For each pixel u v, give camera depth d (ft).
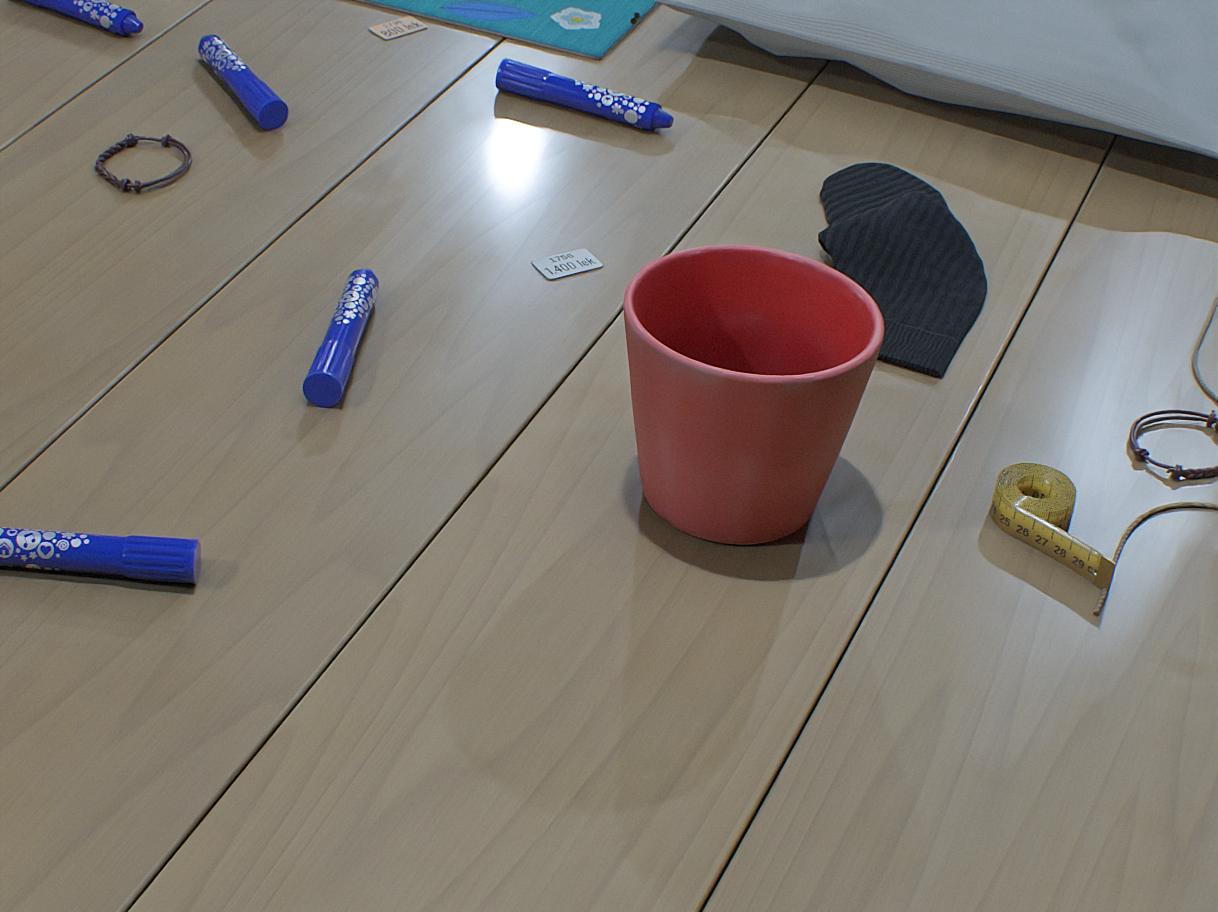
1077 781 2.901
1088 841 2.812
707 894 2.704
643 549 3.227
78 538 3.063
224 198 3.929
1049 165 4.257
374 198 3.963
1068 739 2.965
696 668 3.031
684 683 3.005
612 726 2.928
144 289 3.677
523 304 3.720
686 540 3.251
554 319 3.691
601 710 2.951
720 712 2.964
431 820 2.766
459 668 2.996
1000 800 2.864
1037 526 3.275
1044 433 3.534
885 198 4.067
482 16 4.560
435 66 4.390
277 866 2.682
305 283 3.725
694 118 4.291
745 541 3.238
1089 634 3.144
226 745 2.843
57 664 2.937
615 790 2.833
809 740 2.932
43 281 3.676
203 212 3.886
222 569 3.121
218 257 3.771
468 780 2.828
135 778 2.781
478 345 3.614
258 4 4.568
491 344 3.619
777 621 3.121
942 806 2.849
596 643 3.057
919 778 2.888
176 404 3.426
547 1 4.643
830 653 3.074
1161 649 3.128
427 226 3.898
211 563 3.130
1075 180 4.218
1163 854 2.800
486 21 4.543
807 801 2.841
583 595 3.136
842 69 4.514
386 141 4.142
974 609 3.172
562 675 3.000
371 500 3.272
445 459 3.364
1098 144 4.347
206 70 4.317
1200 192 4.226
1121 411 3.601
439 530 3.239
